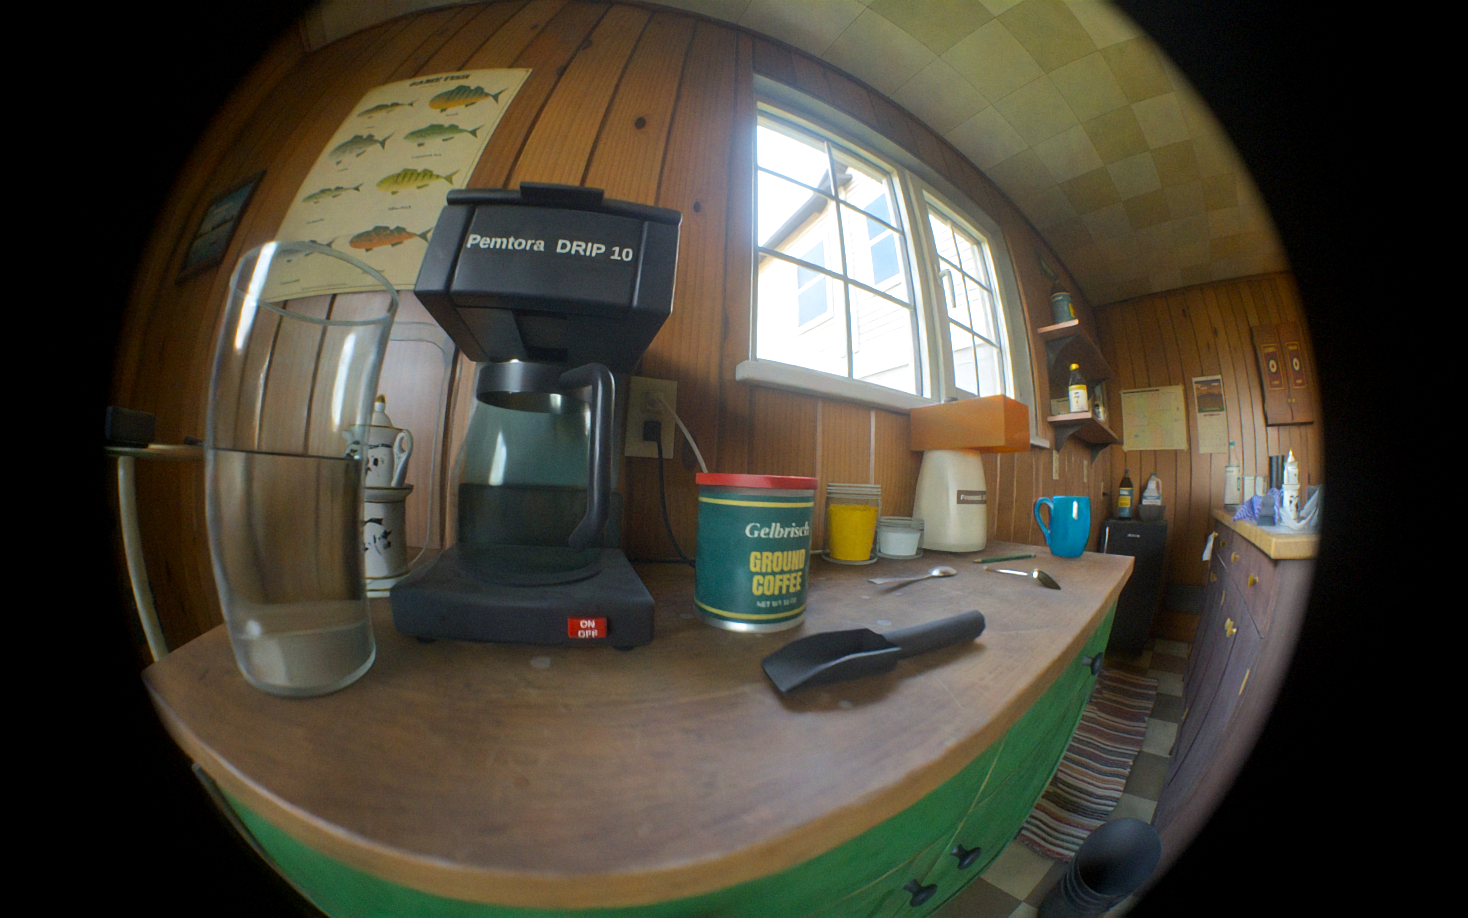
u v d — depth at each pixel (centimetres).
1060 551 46.3
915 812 14.1
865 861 12.9
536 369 23.7
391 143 34.1
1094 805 34.2
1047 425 106.7
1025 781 27.0
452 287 18.4
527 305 21.5
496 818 7.2
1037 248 123.4
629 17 50.2
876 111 80.1
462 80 37.3
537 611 20.3
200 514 19.6
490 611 19.2
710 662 22.2
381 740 8.4
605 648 22.9
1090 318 164.3
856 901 13.3
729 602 28.0
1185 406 102.8
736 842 8.0
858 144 85.5
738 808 9.7
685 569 47.1
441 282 18.1
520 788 9.1
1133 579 114.1
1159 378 122.6
